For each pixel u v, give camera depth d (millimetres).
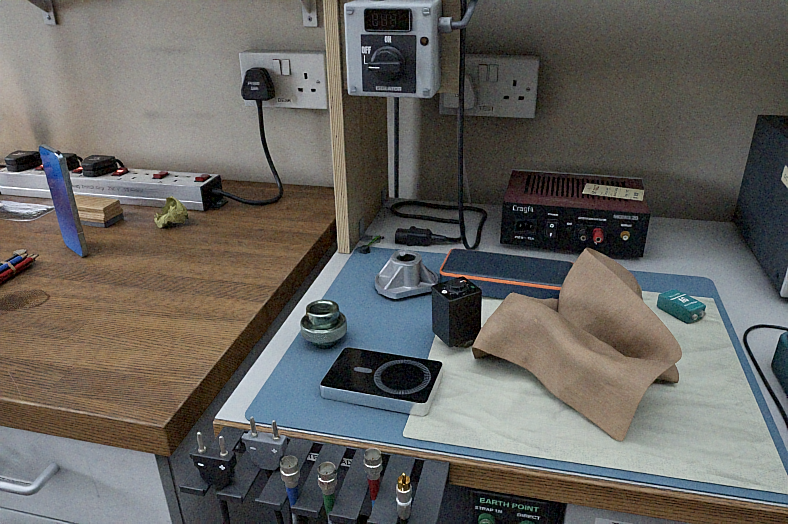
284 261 861
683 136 955
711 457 519
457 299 617
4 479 673
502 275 744
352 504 488
